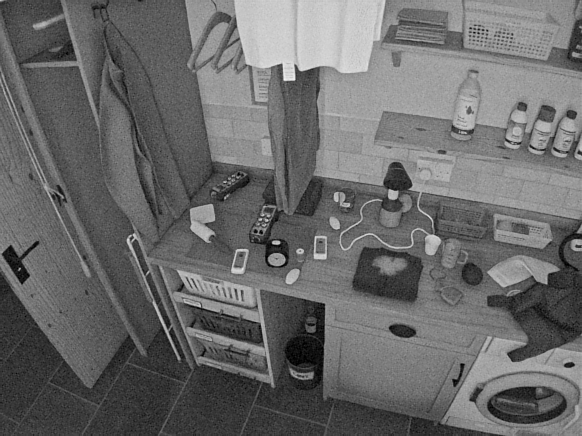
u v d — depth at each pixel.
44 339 2.430
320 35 0.679
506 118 1.487
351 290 1.495
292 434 1.976
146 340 2.354
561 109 1.387
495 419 1.705
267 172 2.008
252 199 1.928
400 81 1.535
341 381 1.895
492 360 1.506
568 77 1.304
